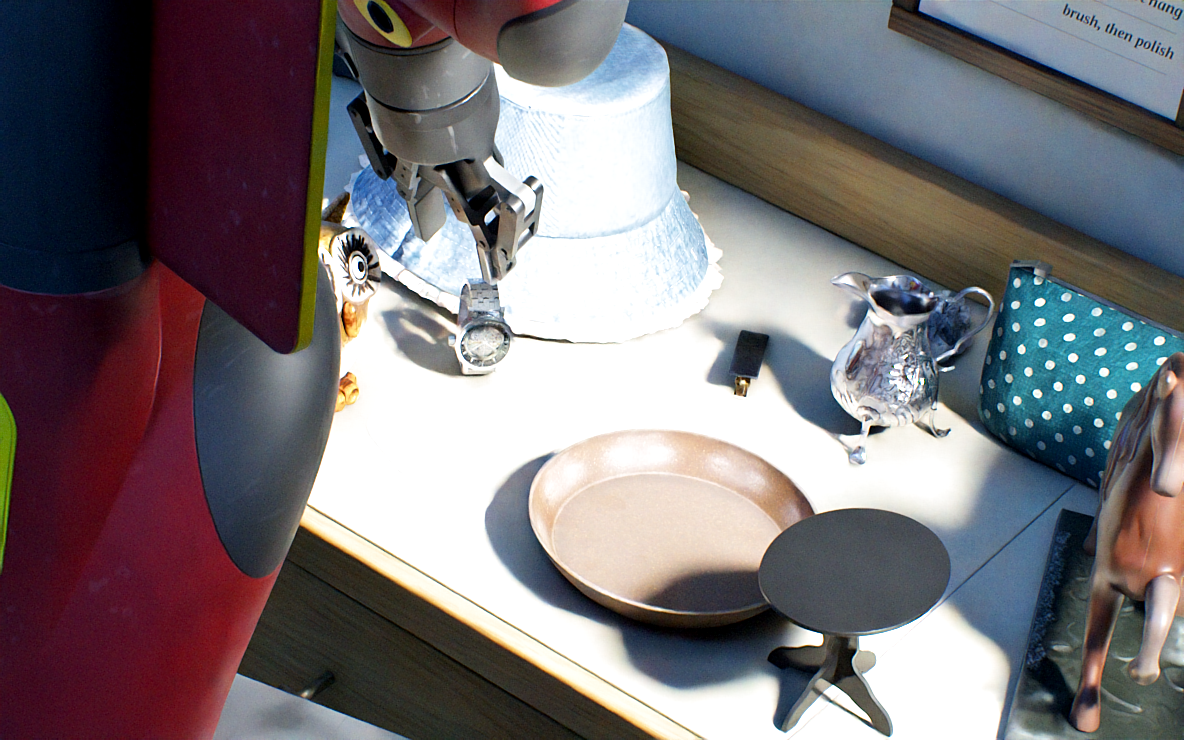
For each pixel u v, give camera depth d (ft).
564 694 5.260
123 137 3.597
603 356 6.135
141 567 3.899
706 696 5.247
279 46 3.369
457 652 5.399
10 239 3.643
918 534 5.230
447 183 5.415
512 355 6.097
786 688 5.293
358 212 6.383
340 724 5.017
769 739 5.169
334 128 6.805
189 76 3.519
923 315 5.806
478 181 5.382
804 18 6.609
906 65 6.484
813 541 5.174
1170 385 4.968
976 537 5.755
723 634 5.402
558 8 4.483
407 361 6.031
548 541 5.524
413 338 6.105
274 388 3.918
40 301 3.681
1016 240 6.361
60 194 3.599
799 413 6.045
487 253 5.591
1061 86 6.196
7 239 3.644
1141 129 6.115
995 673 5.403
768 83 6.745
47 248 3.641
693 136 6.817
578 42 4.596
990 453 6.007
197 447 3.884
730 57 6.785
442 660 5.517
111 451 3.836
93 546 3.893
